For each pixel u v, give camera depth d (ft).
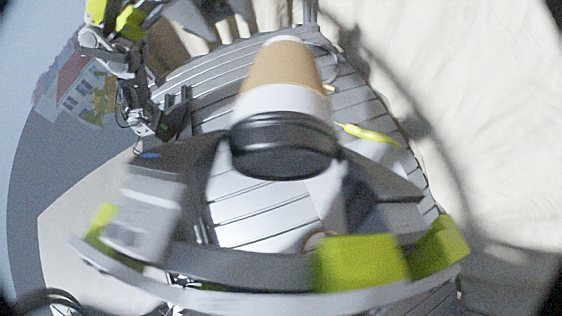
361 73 2.046
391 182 0.210
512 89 0.289
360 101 1.592
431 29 0.701
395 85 1.379
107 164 4.730
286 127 0.238
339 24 1.680
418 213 0.176
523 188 0.283
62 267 3.034
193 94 1.870
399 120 1.438
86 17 0.312
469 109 0.667
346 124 1.442
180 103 1.730
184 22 0.326
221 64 2.020
